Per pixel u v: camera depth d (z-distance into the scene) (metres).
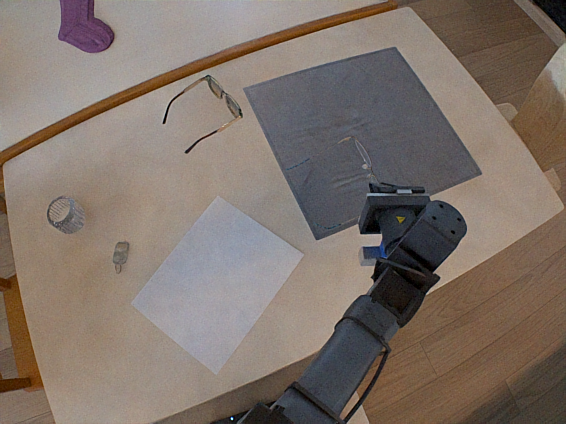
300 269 0.721
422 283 0.458
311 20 0.944
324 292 0.704
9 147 0.825
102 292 0.708
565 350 1.320
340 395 0.342
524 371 1.303
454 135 0.824
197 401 0.635
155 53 0.912
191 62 0.900
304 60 0.907
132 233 0.751
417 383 1.311
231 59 0.921
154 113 0.857
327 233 0.745
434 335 1.374
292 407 0.320
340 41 0.931
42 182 0.799
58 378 0.644
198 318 0.689
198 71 0.907
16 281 1.010
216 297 0.703
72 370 0.651
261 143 0.821
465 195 0.771
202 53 0.906
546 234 1.508
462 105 0.856
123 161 0.813
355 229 0.748
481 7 2.047
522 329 1.365
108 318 0.689
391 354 1.354
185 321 0.687
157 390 0.641
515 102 1.770
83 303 0.699
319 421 0.317
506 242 0.731
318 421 0.317
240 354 0.665
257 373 0.653
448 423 1.250
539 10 1.933
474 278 1.449
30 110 0.863
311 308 0.694
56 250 0.740
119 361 0.659
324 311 0.691
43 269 0.724
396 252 0.459
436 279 0.441
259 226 0.751
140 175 0.799
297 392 0.333
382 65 0.899
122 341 0.673
